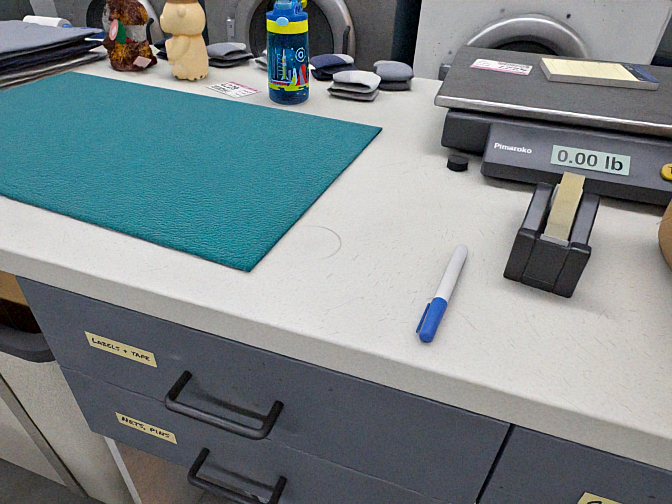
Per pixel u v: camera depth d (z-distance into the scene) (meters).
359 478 0.458
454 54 1.828
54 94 0.797
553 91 0.647
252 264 0.423
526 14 1.651
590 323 0.380
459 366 0.339
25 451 0.934
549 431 0.331
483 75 0.705
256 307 0.384
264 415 0.451
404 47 2.164
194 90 0.852
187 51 0.862
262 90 0.864
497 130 0.575
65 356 0.525
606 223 0.510
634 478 0.329
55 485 1.141
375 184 0.569
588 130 0.576
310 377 0.391
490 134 0.576
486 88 0.649
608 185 0.531
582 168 0.539
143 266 0.424
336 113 0.774
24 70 0.864
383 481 0.446
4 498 1.113
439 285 0.401
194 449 0.549
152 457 0.785
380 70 0.877
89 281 0.422
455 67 0.739
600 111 0.582
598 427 0.313
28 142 0.630
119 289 0.413
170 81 0.893
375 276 0.422
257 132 0.684
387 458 0.421
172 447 0.567
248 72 0.961
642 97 0.637
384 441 0.407
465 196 0.551
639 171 0.526
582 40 1.639
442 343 0.357
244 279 0.413
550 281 0.402
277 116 0.742
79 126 0.682
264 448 0.489
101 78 0.880
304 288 0.405
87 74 0.898
